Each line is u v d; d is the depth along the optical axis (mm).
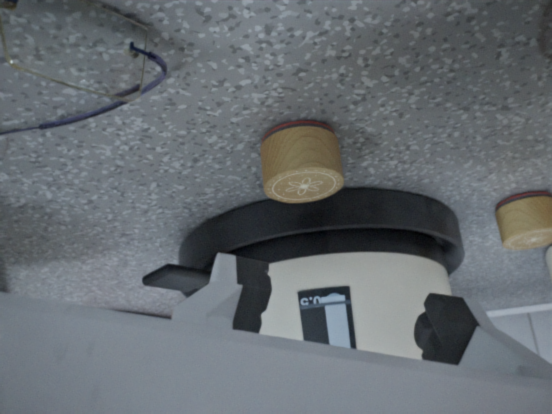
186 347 124
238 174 317
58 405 103
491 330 179
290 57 235
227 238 349
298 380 124
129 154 289
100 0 199
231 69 238
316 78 248
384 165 323
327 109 270
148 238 383
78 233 367
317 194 289
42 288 451
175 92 248
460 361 184
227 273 169
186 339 126
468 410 129
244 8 209
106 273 434
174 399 111
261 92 254
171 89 246
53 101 246
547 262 473
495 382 140
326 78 249
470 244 449
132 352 119
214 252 353
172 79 240
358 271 336
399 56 240
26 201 323
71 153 283
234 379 119
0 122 256
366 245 342
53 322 120
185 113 262
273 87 251
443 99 271
